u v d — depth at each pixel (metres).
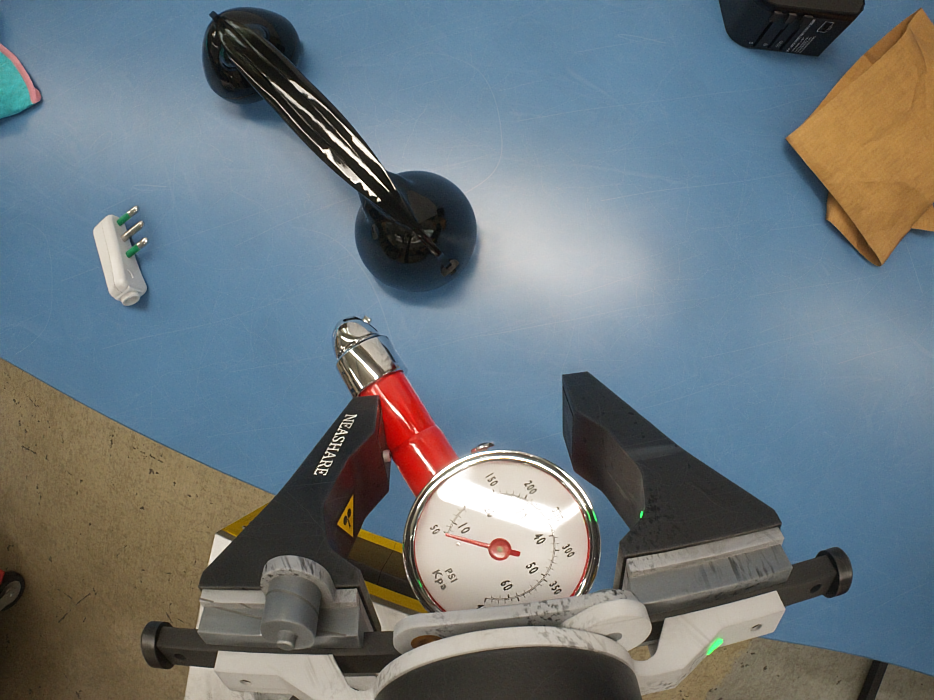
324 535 0.140
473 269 0.325
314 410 0.331
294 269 0.334
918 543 0.294
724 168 0.313
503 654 0.092
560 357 0.319
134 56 0.352
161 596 1.099
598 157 0.320
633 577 0.122
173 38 0.349
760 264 0.310
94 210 0.350
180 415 0.339
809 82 0.309
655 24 0.319
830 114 0.281
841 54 0.307
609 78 0.321
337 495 0.159
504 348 0.322
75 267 0.350
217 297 0.338
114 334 0.345
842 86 0.288
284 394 0.333
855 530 0.299
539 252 0.322
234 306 0.337
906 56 0.262
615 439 0.161
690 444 0.311
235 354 0.336
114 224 0.329
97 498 1.119
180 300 0.341
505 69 0.326
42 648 1.131
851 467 0.301
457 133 0.328
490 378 0.322
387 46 0.333
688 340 0.313
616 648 0.100
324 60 0.337
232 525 0.638
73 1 0.361
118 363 0.344
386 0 0.335
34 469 1.139
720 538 0.125
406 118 0.331
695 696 0.993
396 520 0.325
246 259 0.337
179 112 0.345
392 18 0.334
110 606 1.112
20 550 1.141
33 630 1.134
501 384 0.322
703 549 0.124
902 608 0.293
